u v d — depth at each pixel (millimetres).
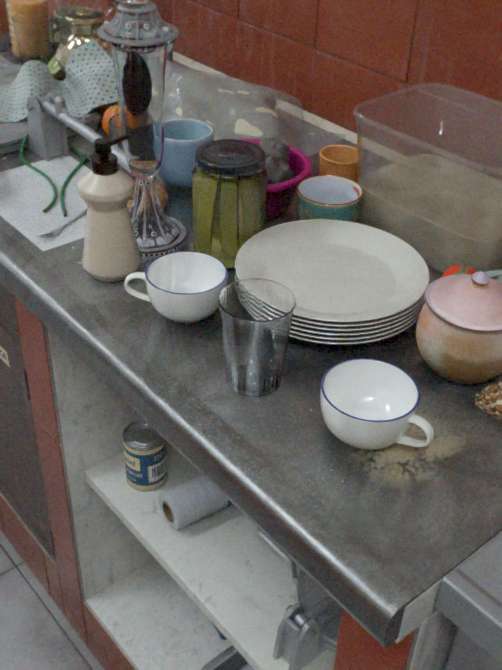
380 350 943
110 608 1531
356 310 941
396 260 1023
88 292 1020
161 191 1184
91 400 1303
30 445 1459
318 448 812
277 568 1222
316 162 1346
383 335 933
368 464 796
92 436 1344
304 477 780
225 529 1279
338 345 948
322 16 1382
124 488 1340
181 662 1447
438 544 720
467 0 1159
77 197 1221
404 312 925
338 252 1044
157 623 1509
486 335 842
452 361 861
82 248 1104
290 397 872
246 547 1252
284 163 1143
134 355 918
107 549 1514
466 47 1188
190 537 1264
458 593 677
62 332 990
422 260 1005
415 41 1253
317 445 815
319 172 1197
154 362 912
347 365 834
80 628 1619
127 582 1578
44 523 1576
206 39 1644
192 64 1697
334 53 1391
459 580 684
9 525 1774
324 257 1033
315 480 777
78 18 1483
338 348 944
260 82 1564
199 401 862
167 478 1360
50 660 1607
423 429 767
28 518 1653
